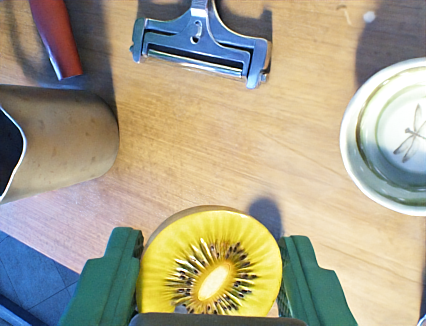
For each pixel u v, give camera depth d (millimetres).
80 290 131
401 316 315
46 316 1943
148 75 393
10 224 520
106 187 437
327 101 319
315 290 136
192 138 380
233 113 358
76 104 383
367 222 317
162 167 400
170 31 368
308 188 335
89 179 424
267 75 332
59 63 406
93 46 420
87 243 461
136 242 158
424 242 301
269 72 338
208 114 369
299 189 339
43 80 460
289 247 160
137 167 414
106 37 411
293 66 328
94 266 141
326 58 315
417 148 286
